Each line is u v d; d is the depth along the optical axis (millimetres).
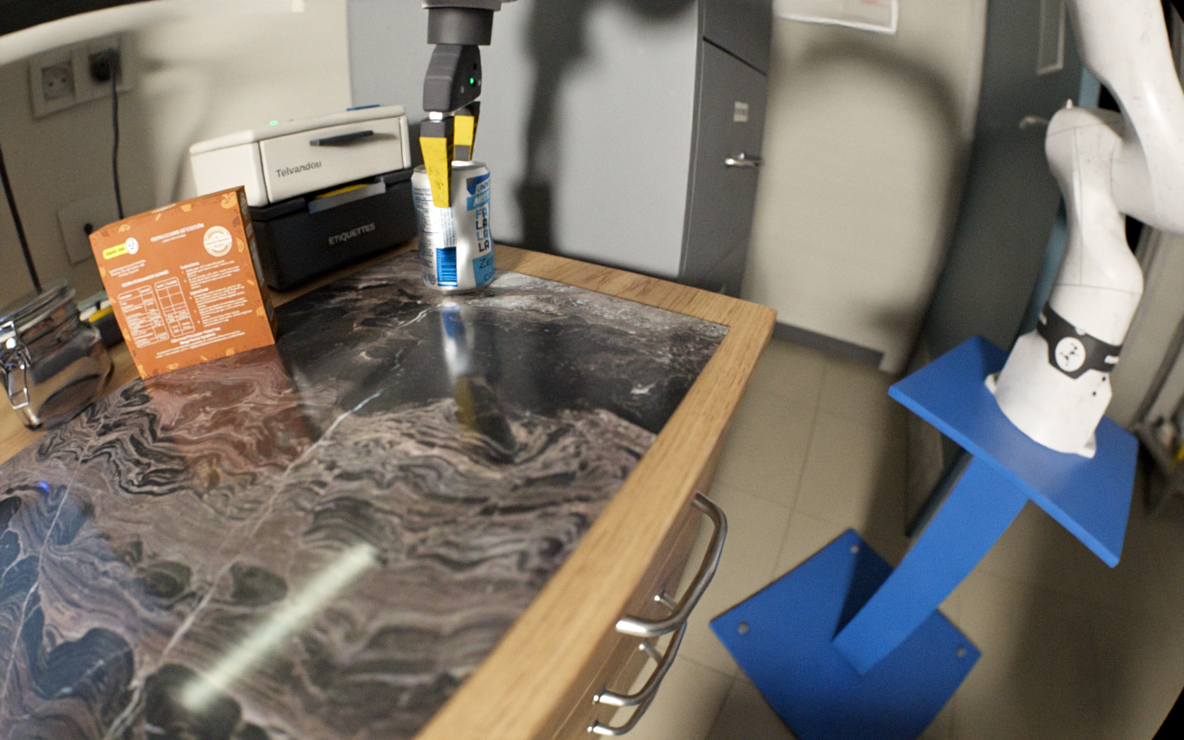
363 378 291
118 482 185
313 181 405
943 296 1271
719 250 688
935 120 1155
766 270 1772
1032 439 363
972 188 1082
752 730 616
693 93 424
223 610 139
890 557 911
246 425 242
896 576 588
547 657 144
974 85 1006
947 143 1165
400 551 179
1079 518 258
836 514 1049
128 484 186
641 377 297
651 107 454
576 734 342
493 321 362
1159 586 537
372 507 198
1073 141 274
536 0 452
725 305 401
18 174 268
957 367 498
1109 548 218
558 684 135
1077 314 305
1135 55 142
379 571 169
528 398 276
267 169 357
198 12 421
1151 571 593
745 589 888
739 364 316
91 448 204
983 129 982
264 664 124
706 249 617
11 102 222
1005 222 773
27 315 181
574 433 249
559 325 357
